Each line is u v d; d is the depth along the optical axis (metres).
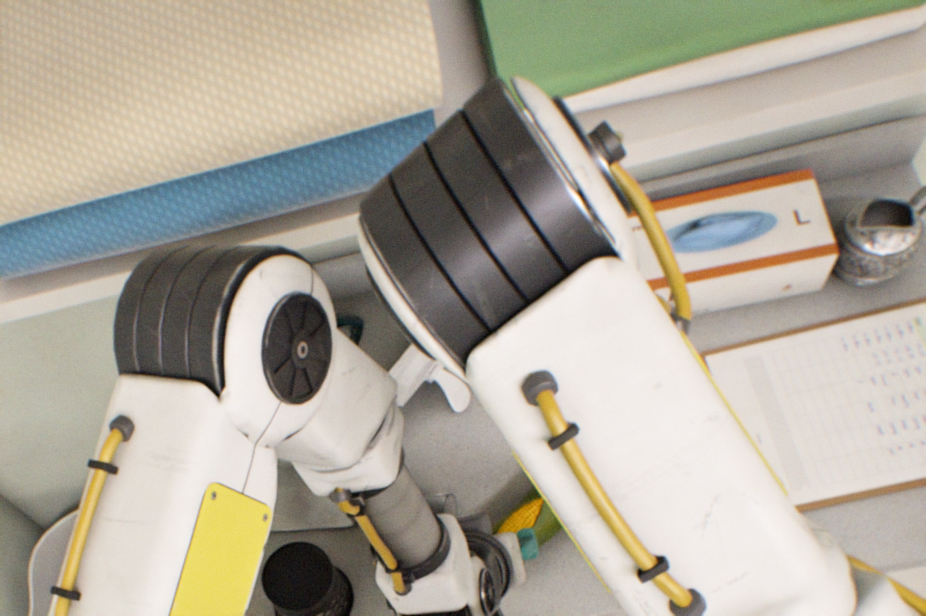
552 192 0.308
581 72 0.665
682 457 0.332
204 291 0.398
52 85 0.641
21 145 0.638
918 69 0.647
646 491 0.340
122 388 0.428
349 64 0.599
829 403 1.032
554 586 1.039
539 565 1.051
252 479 0.429
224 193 0.683
